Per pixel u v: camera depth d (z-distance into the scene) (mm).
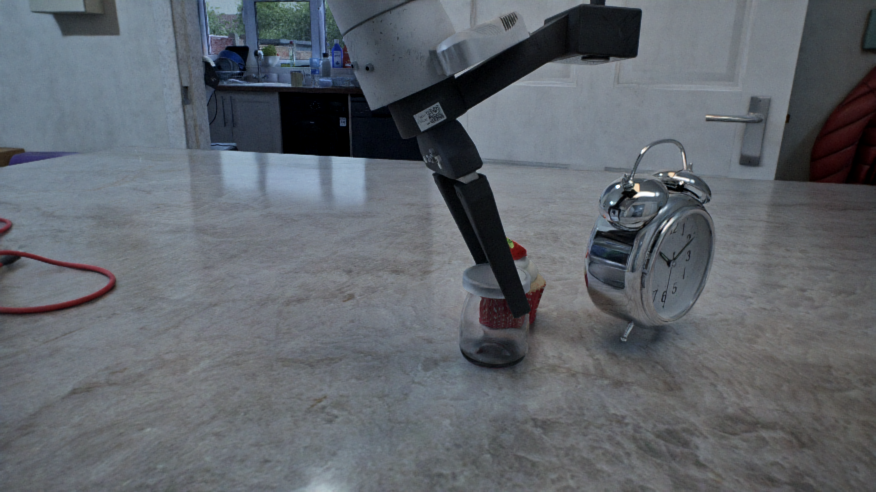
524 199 1014
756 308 570
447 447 358
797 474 339
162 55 1863
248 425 377
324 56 5007
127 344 482
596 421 387
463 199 385
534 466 343
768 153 1365
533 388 425
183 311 546
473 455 351
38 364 449
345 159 1402
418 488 324
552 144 1545
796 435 375
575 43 392
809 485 330
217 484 325
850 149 1388
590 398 413
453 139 381
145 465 339
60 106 2030
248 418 385
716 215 923
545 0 1456
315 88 4611
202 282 618
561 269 671
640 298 454
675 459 350
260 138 4880
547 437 369
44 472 332
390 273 652
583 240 783
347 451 354
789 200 1034
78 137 2051
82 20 1912
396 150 4606
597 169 1520
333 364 455
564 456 352
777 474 339
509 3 1490
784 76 1312
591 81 1466
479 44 335
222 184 1103
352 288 607
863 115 1358
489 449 357
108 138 2022
